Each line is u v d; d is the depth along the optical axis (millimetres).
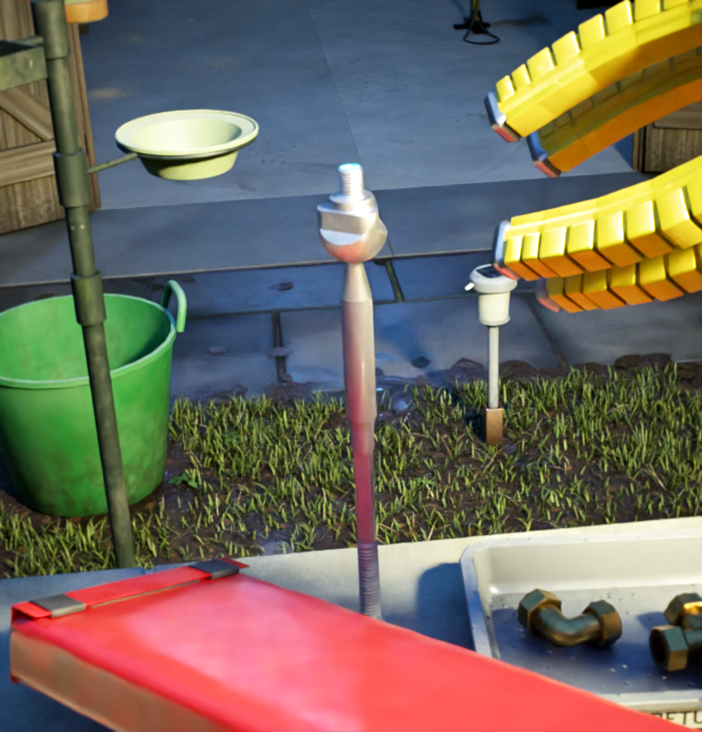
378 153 4319
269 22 6153
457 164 4184
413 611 839
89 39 5993
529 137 550
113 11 6526
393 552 898
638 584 849
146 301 2568
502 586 850
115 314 2610
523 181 4013
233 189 4059
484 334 3078
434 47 5582
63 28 1378
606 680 770
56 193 3800
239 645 678
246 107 4876
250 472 2573
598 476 2506
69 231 1475
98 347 1533
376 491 2492
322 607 745
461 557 834
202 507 2468
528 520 2377
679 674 772
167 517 2442
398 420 2733
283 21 6159
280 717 596
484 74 5154
